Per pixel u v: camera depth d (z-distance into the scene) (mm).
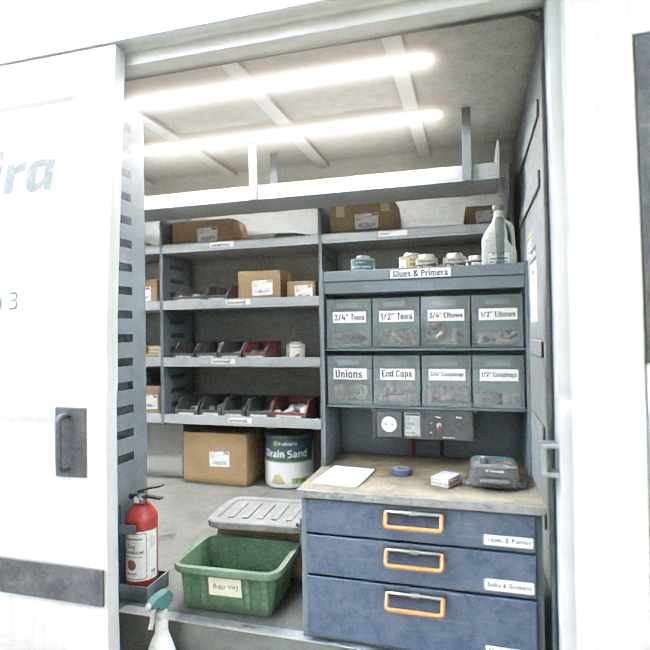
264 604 1633
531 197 2023
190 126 2552
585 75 1167
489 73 2066
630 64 1143
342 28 1396
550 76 1237
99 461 1464
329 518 1498
